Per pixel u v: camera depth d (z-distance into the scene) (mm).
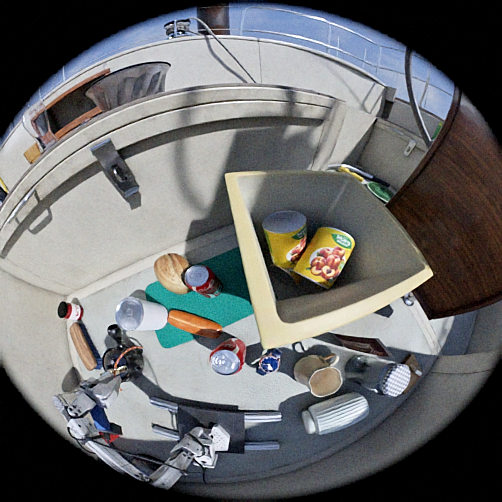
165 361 272
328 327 93
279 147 308
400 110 426
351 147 672
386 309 322
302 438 149
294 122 254
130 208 272
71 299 336
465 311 107
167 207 325
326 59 251
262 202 244
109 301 347
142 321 231
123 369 188
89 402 63
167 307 345
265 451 129
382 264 183
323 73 340
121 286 377
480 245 81
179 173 267
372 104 505
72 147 99
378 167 702
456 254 138
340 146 642
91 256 302
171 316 308
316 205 268
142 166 213
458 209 113
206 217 421
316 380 235
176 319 303
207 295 318
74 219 202
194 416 181
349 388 220
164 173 250
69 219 193
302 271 221
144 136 160
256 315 100
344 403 164
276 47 206
